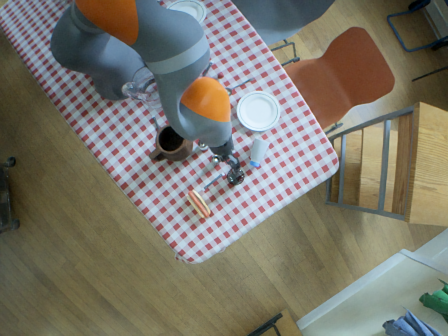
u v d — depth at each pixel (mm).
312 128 870
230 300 1953
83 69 368
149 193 855
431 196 880
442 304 1263
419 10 986
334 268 2033
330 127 1470
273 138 872
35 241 1297
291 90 770
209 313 1963
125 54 448
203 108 460
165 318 1886
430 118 712
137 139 741
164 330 1933
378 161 1231
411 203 880
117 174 775
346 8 977
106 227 1439
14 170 1000
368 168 1242
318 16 696
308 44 1121
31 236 1269
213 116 487
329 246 1927
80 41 271
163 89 373
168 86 364
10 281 1343
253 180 941
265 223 1725
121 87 571
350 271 2082
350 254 2003
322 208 1763
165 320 1894
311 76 957
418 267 1829
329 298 2164
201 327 2005
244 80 723
